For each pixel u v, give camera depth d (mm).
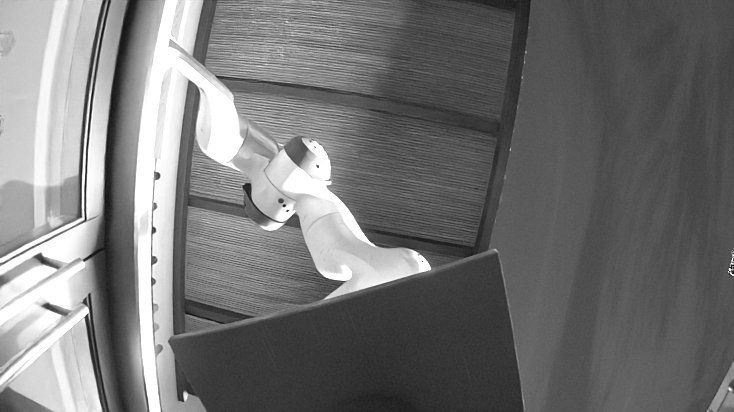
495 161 1962
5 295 285
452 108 2045
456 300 395
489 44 1965
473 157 2087
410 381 414
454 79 2017
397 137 2102
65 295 399
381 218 2202
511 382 417
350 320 399
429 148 2111
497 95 2010
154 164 1280
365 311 397
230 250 2302
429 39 1995
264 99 2122
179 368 2327
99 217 471
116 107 469
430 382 415
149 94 473
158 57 472
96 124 429
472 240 2165
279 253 2291
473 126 1982
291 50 2057
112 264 513
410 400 420
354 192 2171
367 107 2011
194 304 2342
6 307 247
